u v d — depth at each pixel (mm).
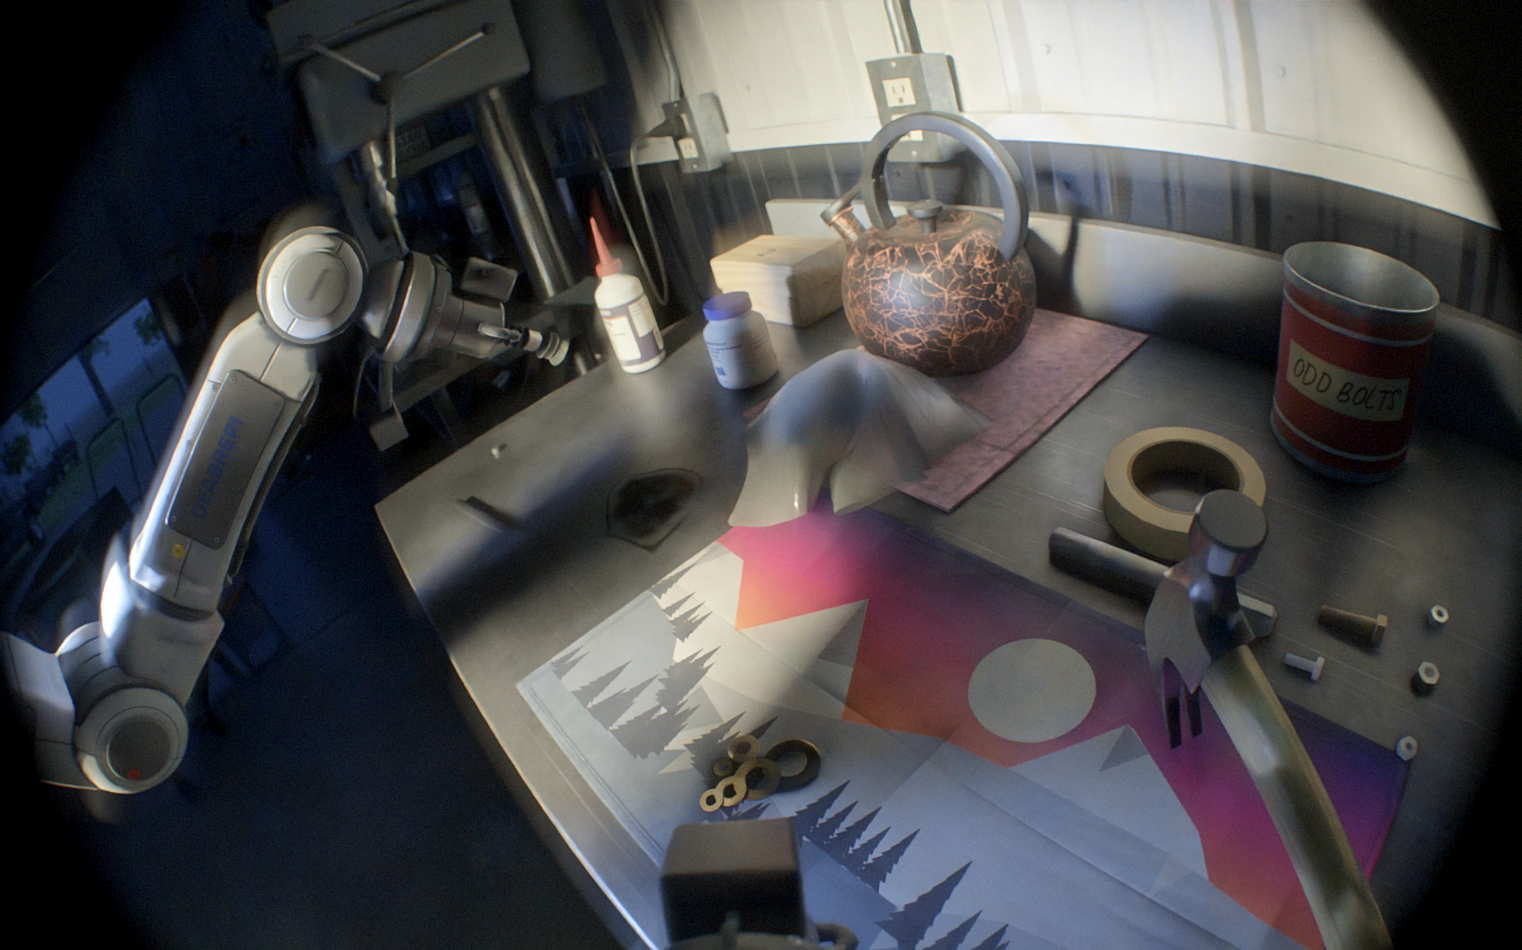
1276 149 385
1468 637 229
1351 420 333
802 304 745
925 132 610
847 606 408
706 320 858
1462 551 271
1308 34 307
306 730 1716
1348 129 331
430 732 1620
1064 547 384
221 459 300
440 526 617
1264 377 475
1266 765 189
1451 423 348
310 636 2117
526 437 721
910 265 516
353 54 691
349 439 3676
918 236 556
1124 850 241
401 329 352
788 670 380
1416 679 230
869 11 620
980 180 667
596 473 616
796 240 791
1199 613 226
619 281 722
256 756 1657
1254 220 442
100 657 260
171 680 297
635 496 566
